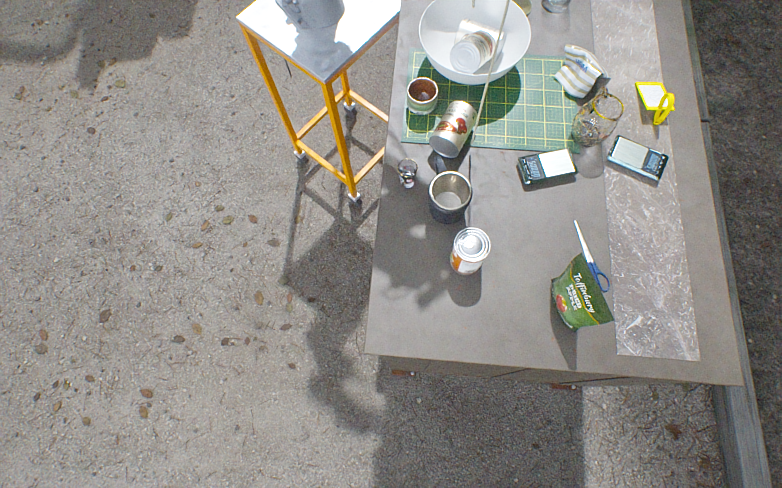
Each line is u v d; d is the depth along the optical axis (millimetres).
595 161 1124
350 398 1847
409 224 1079
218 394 1863
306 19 1322
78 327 1969
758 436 1672
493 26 1223
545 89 1195
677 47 1235
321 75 1290
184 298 2002
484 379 1861
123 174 2218
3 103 2374
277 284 2015
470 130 1104
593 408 1814
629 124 1156
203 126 2300
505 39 1186
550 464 1750
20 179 2221
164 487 1753
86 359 1923
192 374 1892
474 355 975
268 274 2031
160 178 2206
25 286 2037
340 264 2039
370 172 2191
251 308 1981
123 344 1940
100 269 2056
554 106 1177
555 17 1280
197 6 2571
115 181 2206
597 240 1055
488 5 1202
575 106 1175
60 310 1996
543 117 1166
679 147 1132
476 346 981
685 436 1773
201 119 2315
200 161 2232
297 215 2124
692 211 1074
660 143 1136
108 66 2442
